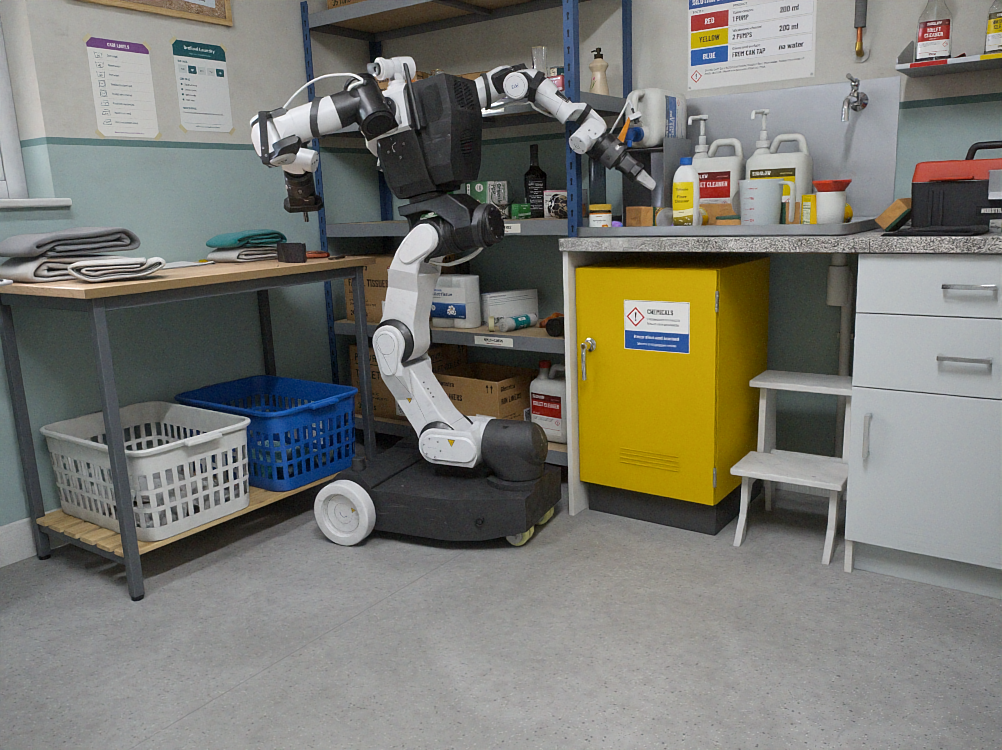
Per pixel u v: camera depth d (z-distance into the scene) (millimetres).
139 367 2786
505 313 3157
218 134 2955
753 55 2640
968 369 1940
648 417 2494
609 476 2616
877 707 1642
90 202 2601
